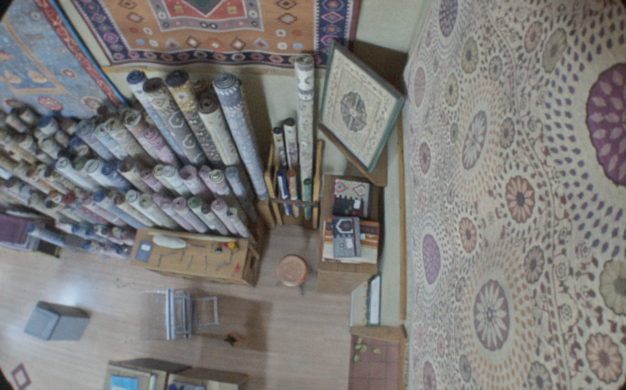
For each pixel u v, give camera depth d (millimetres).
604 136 438
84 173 2696
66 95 2600
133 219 3316
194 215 2991
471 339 789
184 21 1861
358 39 1986
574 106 494
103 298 3849
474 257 885
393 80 2276
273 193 3287
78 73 2323
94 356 3552
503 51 766
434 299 1124
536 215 617
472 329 792
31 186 3128
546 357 500
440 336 997
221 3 1725
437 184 1211
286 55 2098
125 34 1953
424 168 1426
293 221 4293
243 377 3323
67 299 3815
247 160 2697
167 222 3181
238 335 3732
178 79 1838
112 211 2980
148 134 2383
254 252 3774
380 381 3561
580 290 441
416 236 1410
